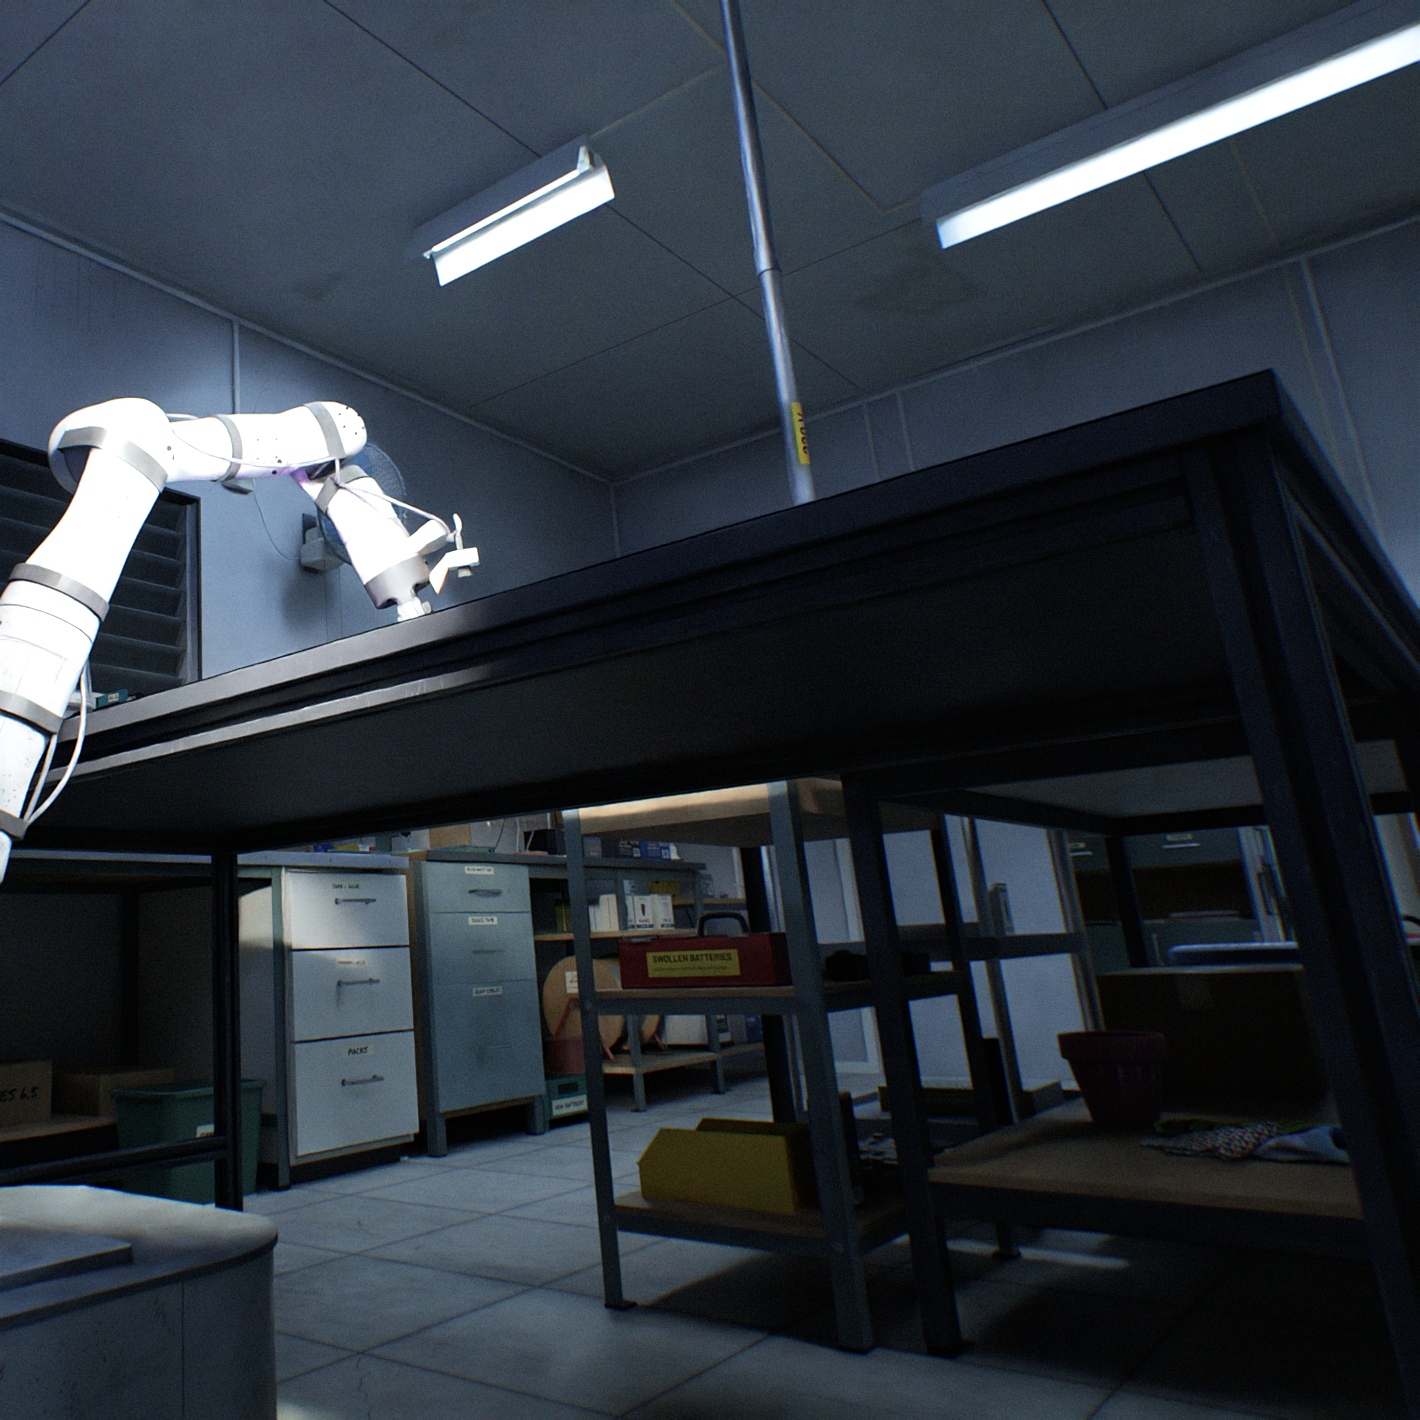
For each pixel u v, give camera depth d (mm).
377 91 3240
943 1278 1532
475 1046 3338
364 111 3314
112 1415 806
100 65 3102
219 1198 2119
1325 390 4037
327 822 2082
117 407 1157
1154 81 3333
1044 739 1330
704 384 5031
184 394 3998
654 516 5739
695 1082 4618
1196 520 610
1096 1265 1898
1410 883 3793
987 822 4530
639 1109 3859
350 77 3184
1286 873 563
